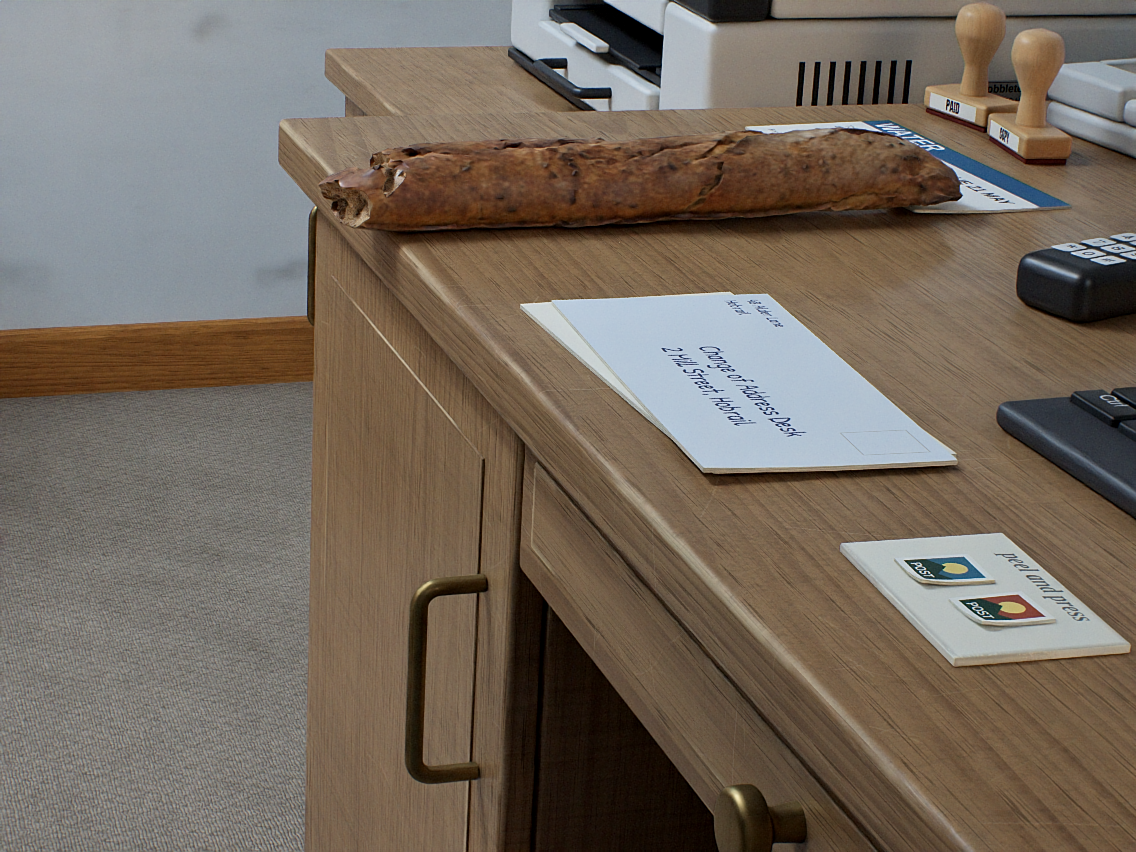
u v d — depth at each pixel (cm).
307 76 326.1
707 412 106.7
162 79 320.5
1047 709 82.8
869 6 172.4
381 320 142.0
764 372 112.1
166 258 328.2
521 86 203.0
